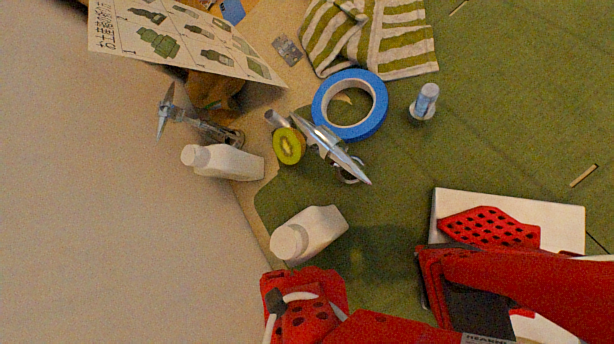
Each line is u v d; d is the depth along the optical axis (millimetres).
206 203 288
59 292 116
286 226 156
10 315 94
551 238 164
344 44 295
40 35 236
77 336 109
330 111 303
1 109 152
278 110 350
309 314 77
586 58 185
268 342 75
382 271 229
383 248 234
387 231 237
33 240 121
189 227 236
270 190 318
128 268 158
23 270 109
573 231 158
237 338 188
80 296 123
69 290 120
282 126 294
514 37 219
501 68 220
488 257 89
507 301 117
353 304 234
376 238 240
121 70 336
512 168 198
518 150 198
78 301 120
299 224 175
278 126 289
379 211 245
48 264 120
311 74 337
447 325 111
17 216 122
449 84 241
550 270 63
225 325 188
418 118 230
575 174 173
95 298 128
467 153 218
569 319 55
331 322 72
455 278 97
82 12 353
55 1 306
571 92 186
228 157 254
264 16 424
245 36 436
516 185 193
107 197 182
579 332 53
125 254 163
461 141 223
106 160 206
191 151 227
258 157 321
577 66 187
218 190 332
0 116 148
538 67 204
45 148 163
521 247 151
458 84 237
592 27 186
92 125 219
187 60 220
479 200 195
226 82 416
